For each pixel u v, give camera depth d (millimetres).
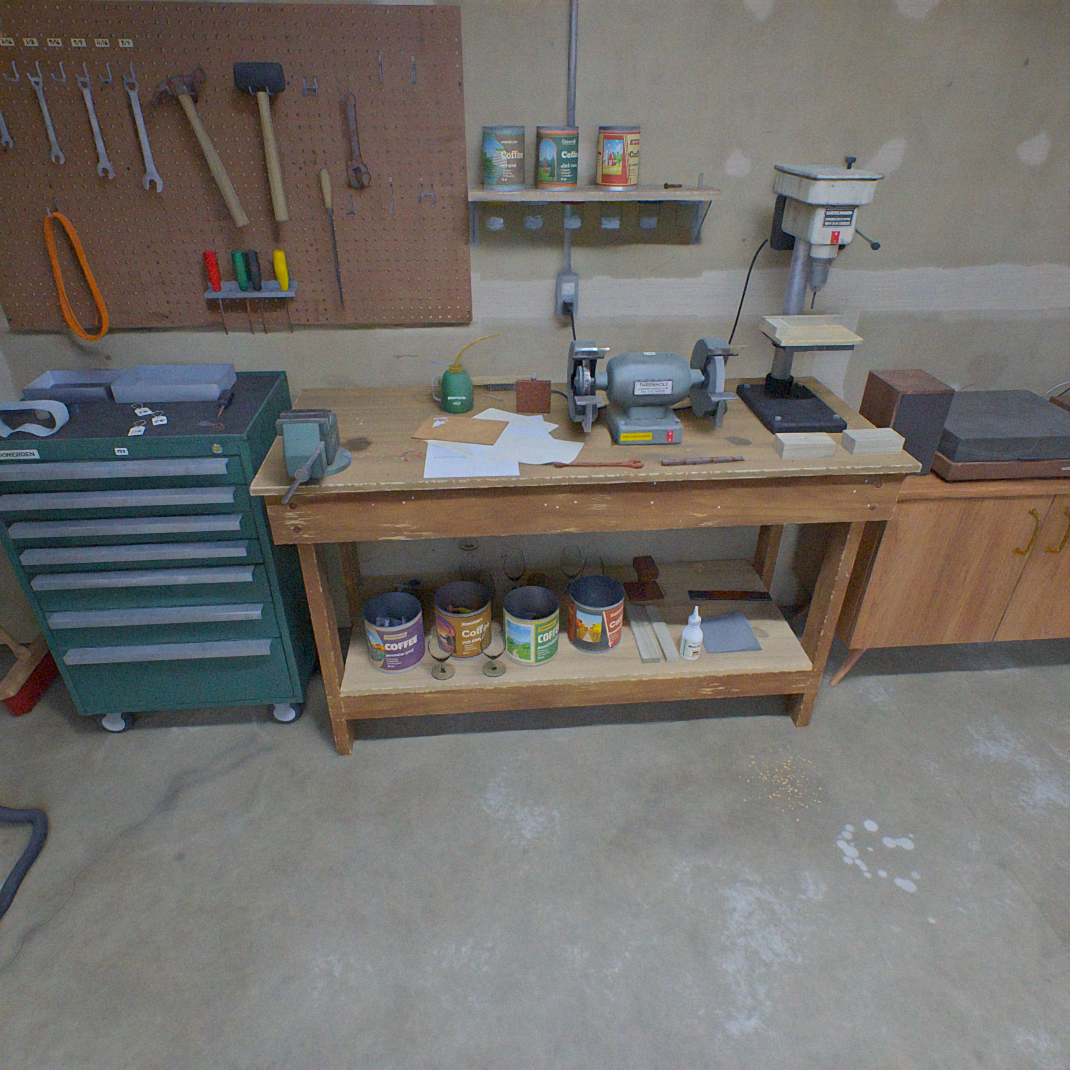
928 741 2115
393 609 2064
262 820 1876
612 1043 1441
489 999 1509
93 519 1716
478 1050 1429
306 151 1753
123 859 1779
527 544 2421
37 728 2141
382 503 1607
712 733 2137
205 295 1856
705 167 1868
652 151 1839
